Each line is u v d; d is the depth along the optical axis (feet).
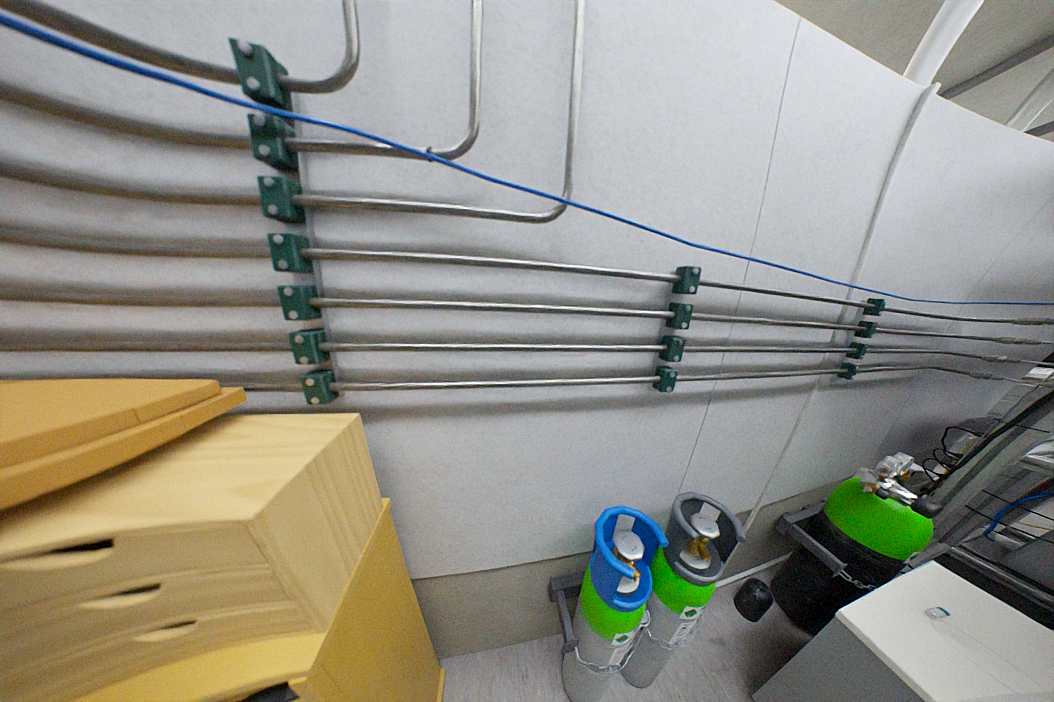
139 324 0.785
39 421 0.468
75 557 0.434
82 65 0.591
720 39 0.893
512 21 0.751
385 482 1.248
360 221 0.865
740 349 1.347
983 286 2.012
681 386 1.468
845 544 1.990
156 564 0.465
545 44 0.795
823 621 2.144
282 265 0.745
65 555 0.433
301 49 0.658
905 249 1.573
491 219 0.963
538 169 0.937
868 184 1.303
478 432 1.268
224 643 0.587
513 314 1.108
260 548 0.510
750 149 1.082
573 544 1.759
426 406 1.160
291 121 0.689
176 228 0.727
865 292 1.611
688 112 0.972
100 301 0.672
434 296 1.011
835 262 1.442
